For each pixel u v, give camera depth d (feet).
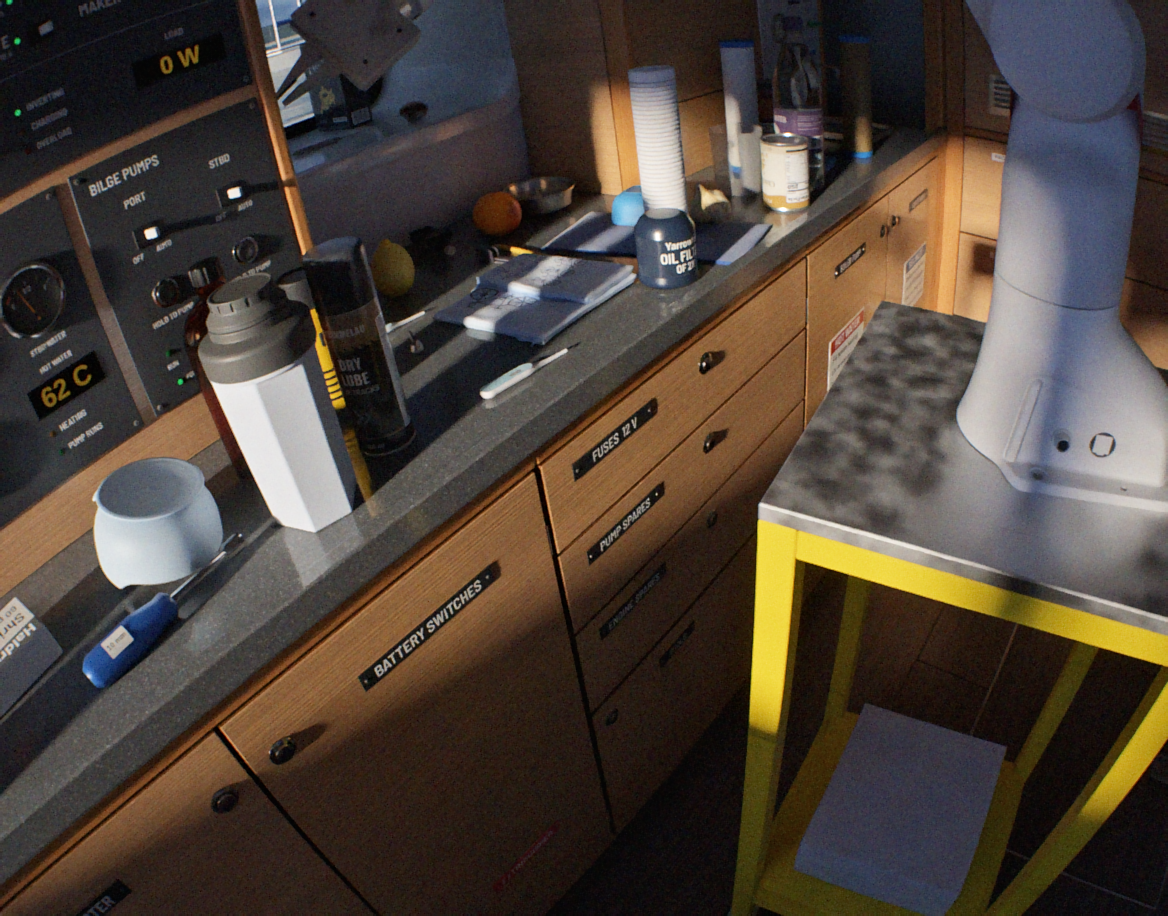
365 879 2.402
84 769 1.409
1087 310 1.496
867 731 3.461
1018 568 1.523
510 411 2.438
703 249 3.306
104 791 1.462
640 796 4.072
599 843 3.866
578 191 4.290
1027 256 1.529
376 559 1.985
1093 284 1.454
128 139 1.929
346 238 2.052
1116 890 3.206
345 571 1.912
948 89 4.815
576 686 3.098
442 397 2.569
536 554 2.602
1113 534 1.539
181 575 1.925
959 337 2.343
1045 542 1.567
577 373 2.473
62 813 1.371
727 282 2.957
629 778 3.858
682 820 4.313
